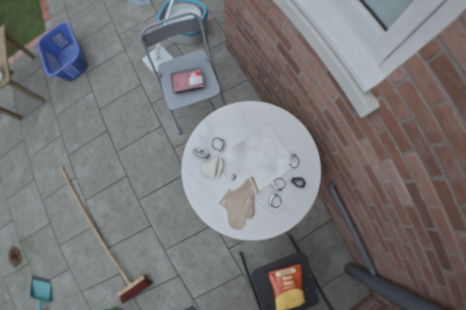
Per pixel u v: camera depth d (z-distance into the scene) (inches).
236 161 46.02
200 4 73.80
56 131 76.72
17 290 66.79
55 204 72.42
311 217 72.03
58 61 80.72
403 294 40.62
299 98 52.39
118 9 85.26
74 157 75.10
